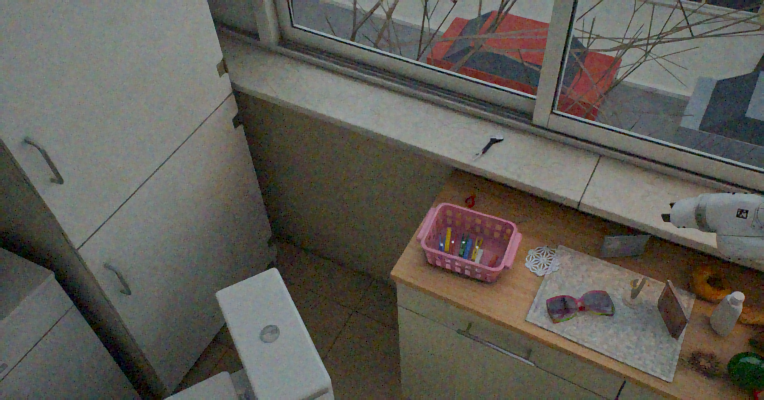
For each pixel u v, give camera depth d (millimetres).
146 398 2461
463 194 1933
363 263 2666
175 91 1847
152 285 2054
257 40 2143
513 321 1674
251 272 2575
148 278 2025
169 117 1860
